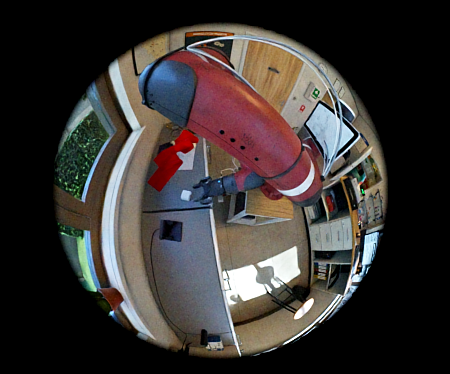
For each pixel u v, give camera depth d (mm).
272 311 583
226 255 1047
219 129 91
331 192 952
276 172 121
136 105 286
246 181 363
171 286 300
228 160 1602
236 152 118
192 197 502
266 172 130
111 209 215
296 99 870
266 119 74
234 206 1152
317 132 196
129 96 195
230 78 50
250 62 466
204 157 616
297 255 1049
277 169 116
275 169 117
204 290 315
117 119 231
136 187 419
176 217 453
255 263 1016
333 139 130
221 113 74
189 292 299
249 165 136
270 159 106
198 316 222
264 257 1051
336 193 922
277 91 859
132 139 360
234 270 969
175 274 335
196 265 370
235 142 101
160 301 234
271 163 111
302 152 99
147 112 426
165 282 304
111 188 245
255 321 475
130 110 264
